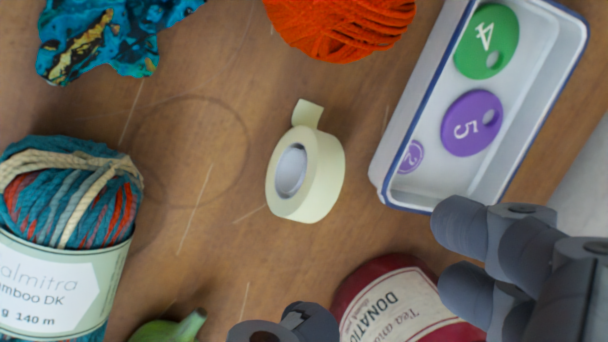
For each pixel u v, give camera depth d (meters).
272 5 0.259
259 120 0.339
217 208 0.357
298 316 0.149
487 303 0.142
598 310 0.079
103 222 0.258
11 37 0.267
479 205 0.137
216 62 0.312
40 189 0.242
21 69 0.275
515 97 0.405
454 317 0.375
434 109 0.382
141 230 0.343
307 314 0.150
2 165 0.252
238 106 0.329
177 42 0.298
